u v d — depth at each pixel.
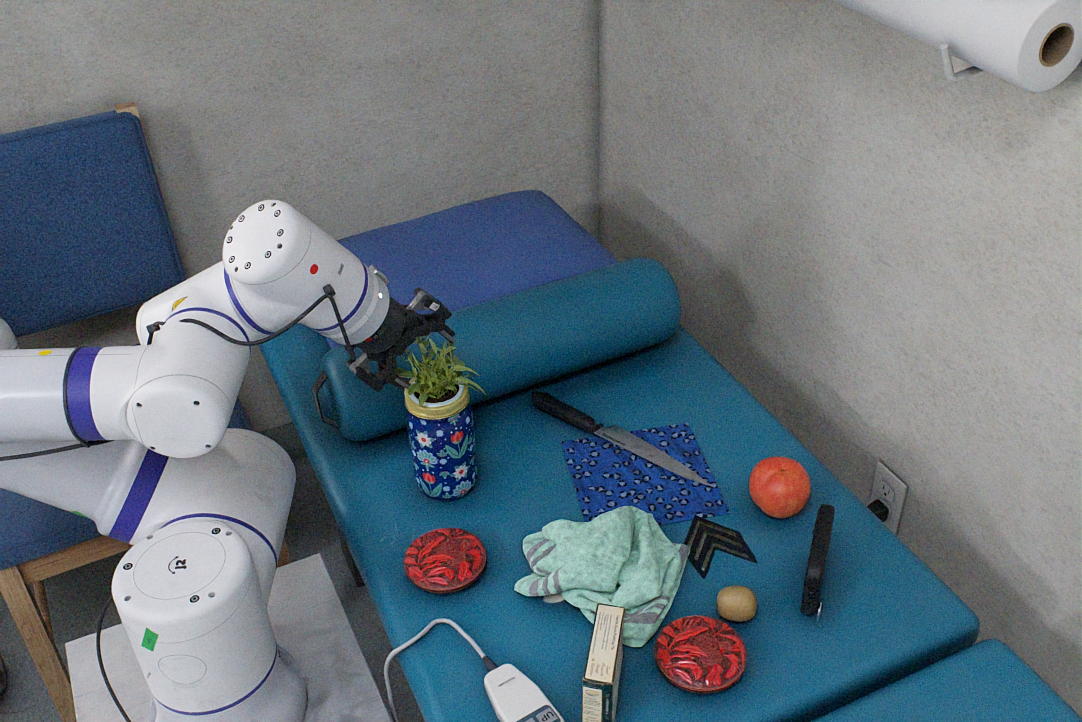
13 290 1.888
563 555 1.384
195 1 1.873
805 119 1.685
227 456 1.405
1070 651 1.479
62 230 1.886
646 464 1.590
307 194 2.161
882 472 1.754
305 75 2.028
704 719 1.244
